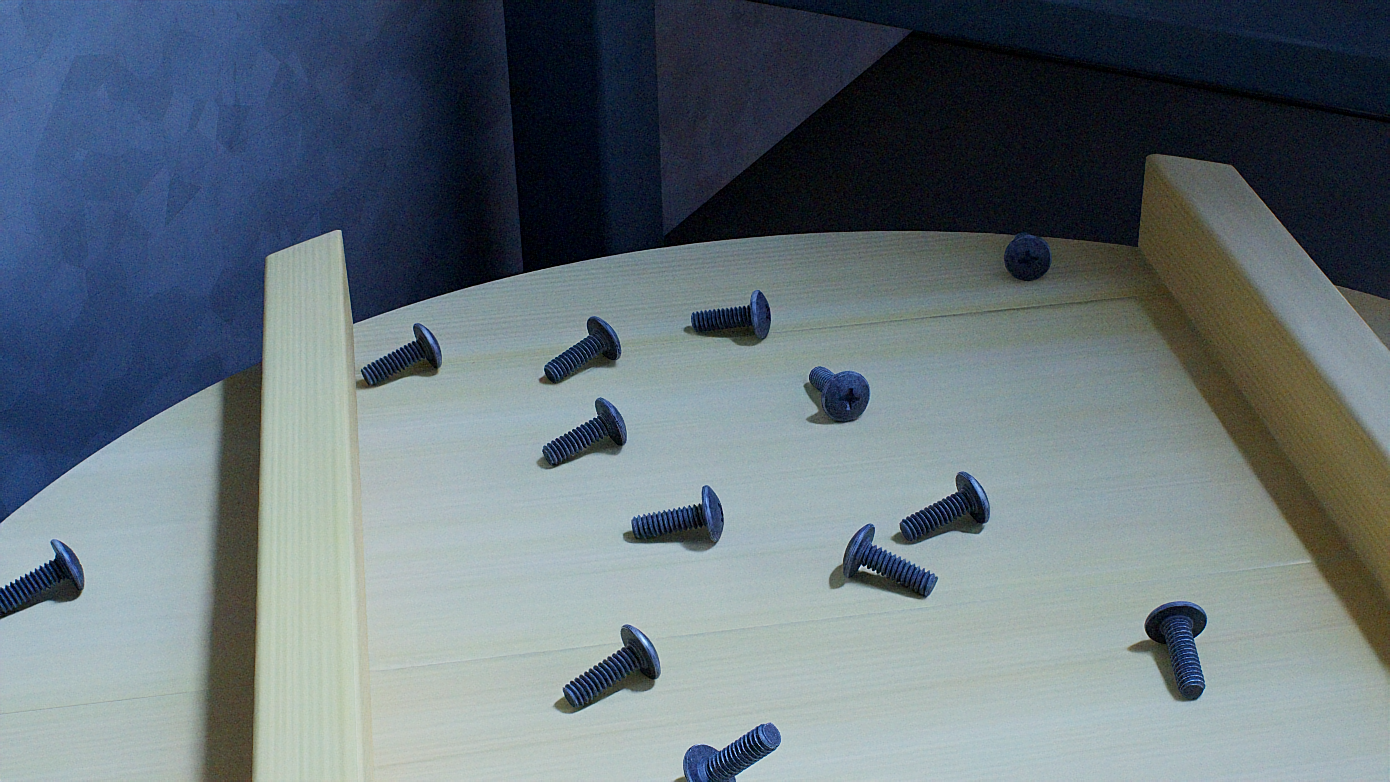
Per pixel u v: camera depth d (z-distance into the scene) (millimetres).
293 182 737
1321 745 472
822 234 681
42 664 508
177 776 474
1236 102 1087
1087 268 658
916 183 1020
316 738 433
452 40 800
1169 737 476
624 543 543
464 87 814
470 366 618
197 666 506
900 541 541
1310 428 552
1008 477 564
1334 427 537
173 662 508
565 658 505
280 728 436
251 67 704
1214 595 519
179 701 495
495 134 840
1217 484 558
